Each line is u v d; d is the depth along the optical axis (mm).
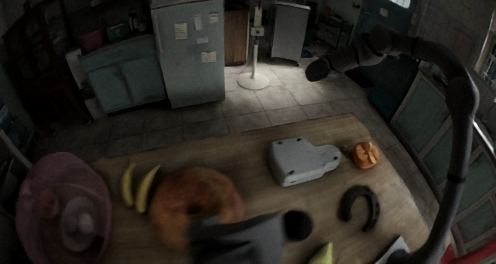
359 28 2287
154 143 1471
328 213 410
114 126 1582
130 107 1699
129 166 445
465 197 710
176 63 1360
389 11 1608
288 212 298
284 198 440
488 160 479
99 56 1145
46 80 984
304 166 452
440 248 164
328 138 582
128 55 1267
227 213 366
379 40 290
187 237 154
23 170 823
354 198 427
